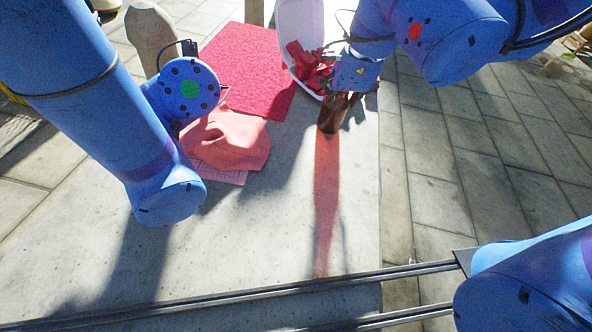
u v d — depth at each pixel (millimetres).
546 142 2202
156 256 458
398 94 2360
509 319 242
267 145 653
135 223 490
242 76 837
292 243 508
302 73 811
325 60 852
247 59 907
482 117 2311
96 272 430
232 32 1018
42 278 414
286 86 836
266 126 710
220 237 496
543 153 2099
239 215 530
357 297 461
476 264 489
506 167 1927
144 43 1106
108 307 402
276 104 770
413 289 1261
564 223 1660
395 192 1629
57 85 192
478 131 2167
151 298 417
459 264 504
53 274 419
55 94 195
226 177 582
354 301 456
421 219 1527
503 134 2190
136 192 324
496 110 2419
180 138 620
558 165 2027
